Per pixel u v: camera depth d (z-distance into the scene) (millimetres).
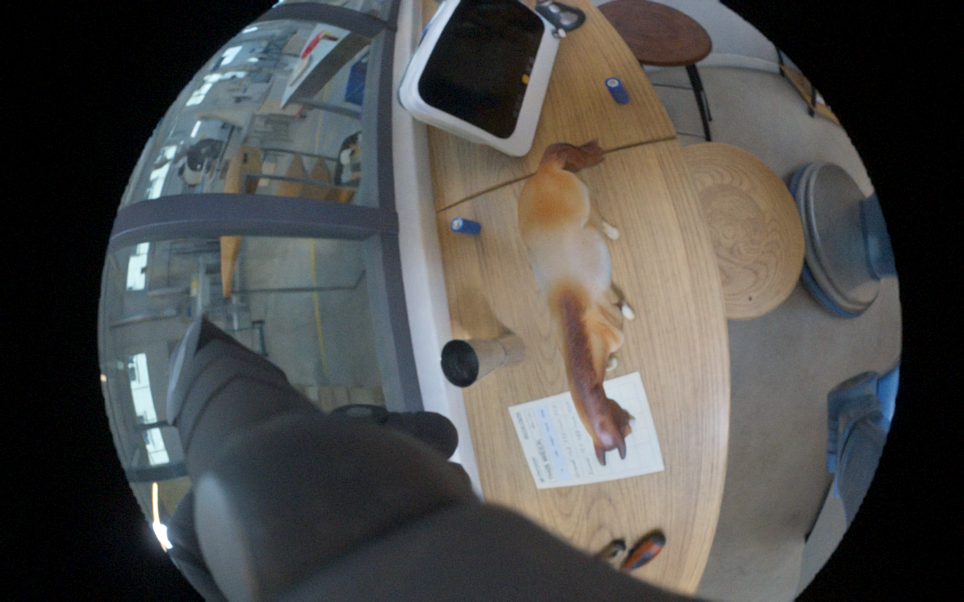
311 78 1102
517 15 210
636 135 256
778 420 916
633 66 237
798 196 648
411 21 364
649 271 272
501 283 355
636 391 288
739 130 853
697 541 253
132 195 1781
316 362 2640
